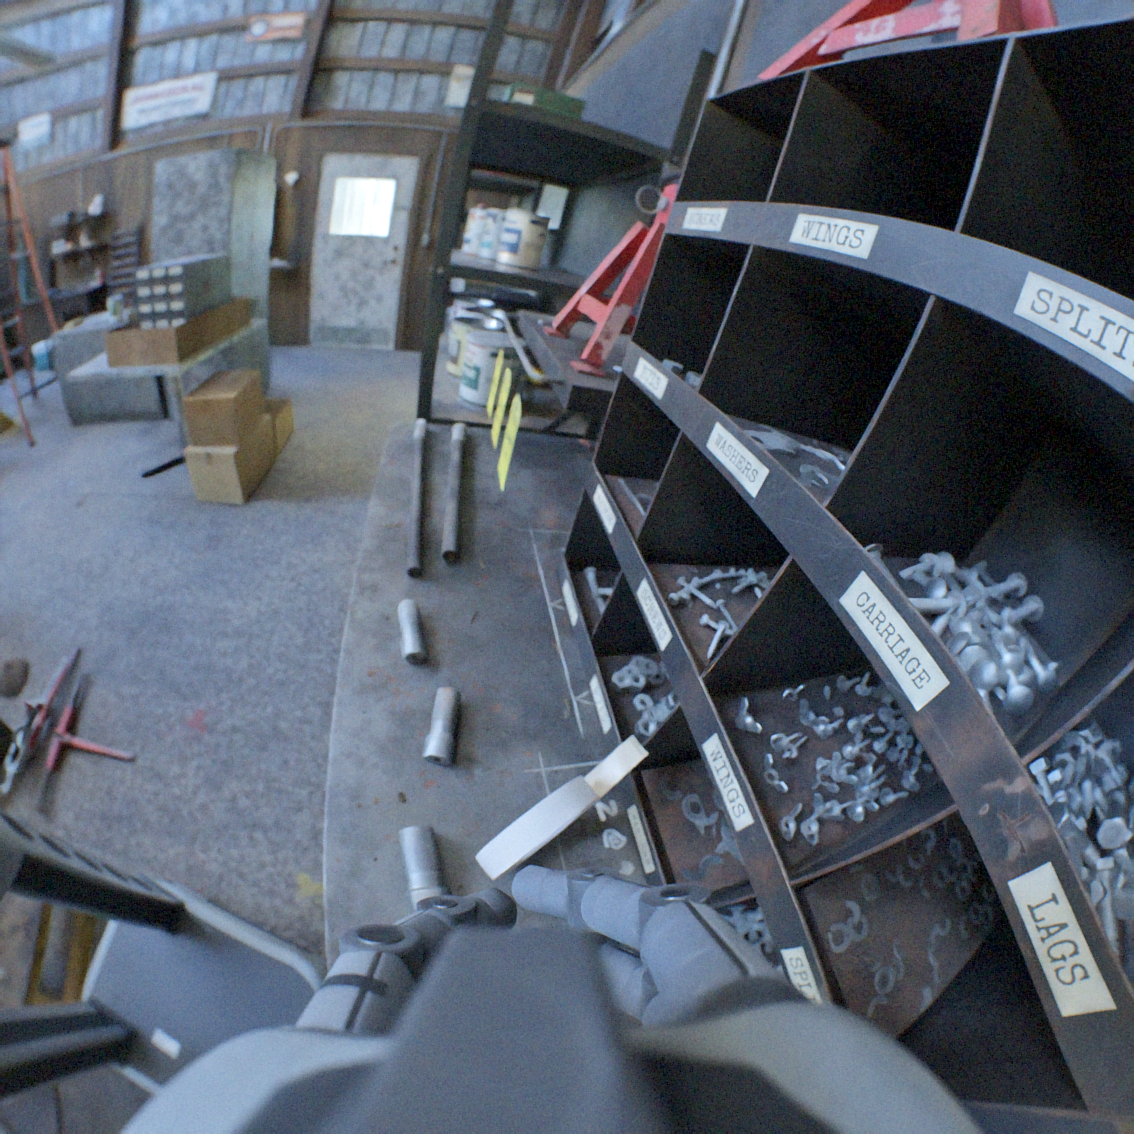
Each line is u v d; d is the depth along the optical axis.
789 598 0.223
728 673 0.268
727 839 0.313
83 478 1.600
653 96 0.736
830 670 0.323
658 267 0.335
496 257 0.907
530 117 0.565
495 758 0.359
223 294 1.559
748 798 0.206
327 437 2.491
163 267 1.148
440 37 2.111
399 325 3.983
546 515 0.671
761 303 0.240
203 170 1.300
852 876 0.174
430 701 0.387
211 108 1.881
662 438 0.463
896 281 0.127
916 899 0.158
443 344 1.494
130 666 1.049
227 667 1.210
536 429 1.046
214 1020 0.332
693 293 0.356
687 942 0.055
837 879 0.173
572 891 0.100
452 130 2.757
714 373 0.272
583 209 1.262
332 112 2.402
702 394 0.281
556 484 0.752
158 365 1.286
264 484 1.994
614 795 0.354
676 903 0.073
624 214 0.938
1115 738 0.114
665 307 0.363
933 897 0.157
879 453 0.162
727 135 0.252
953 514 0.213
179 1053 0.236
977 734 0.097
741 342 0.258
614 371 0.505
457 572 0.529
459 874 0.272
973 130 0.092
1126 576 0.125
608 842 0.318
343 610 1.548
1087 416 0.089
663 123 0.709
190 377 2.104
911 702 0.126
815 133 0.159
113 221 2.096
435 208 3.276
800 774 0.242
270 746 1.071
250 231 1.854
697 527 0.369
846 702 0.301
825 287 0.236
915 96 0.098
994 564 0.238
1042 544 0.196
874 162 0.169
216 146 2.123
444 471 0.702
